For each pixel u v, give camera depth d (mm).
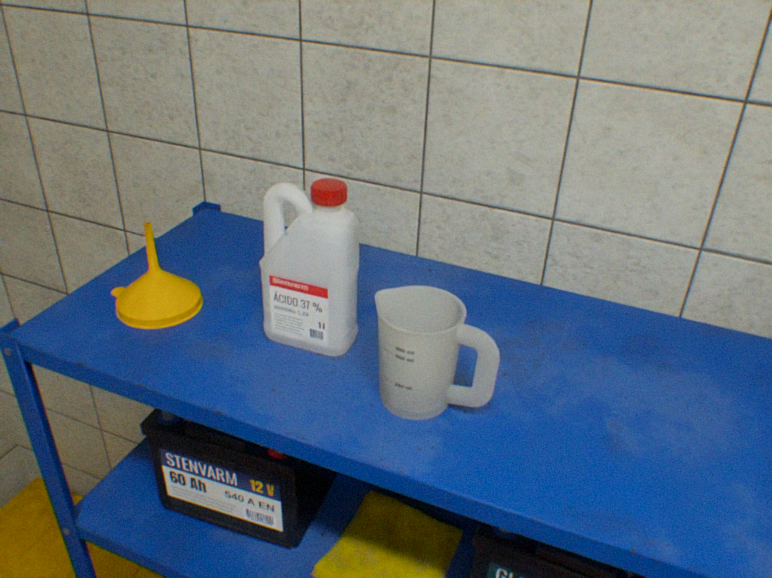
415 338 677
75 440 1758
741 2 751
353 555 978
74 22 1121
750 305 910
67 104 1213
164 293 877
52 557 1668
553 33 844
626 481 676
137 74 1122
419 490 674
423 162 998
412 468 681
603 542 614
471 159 967
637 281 957
